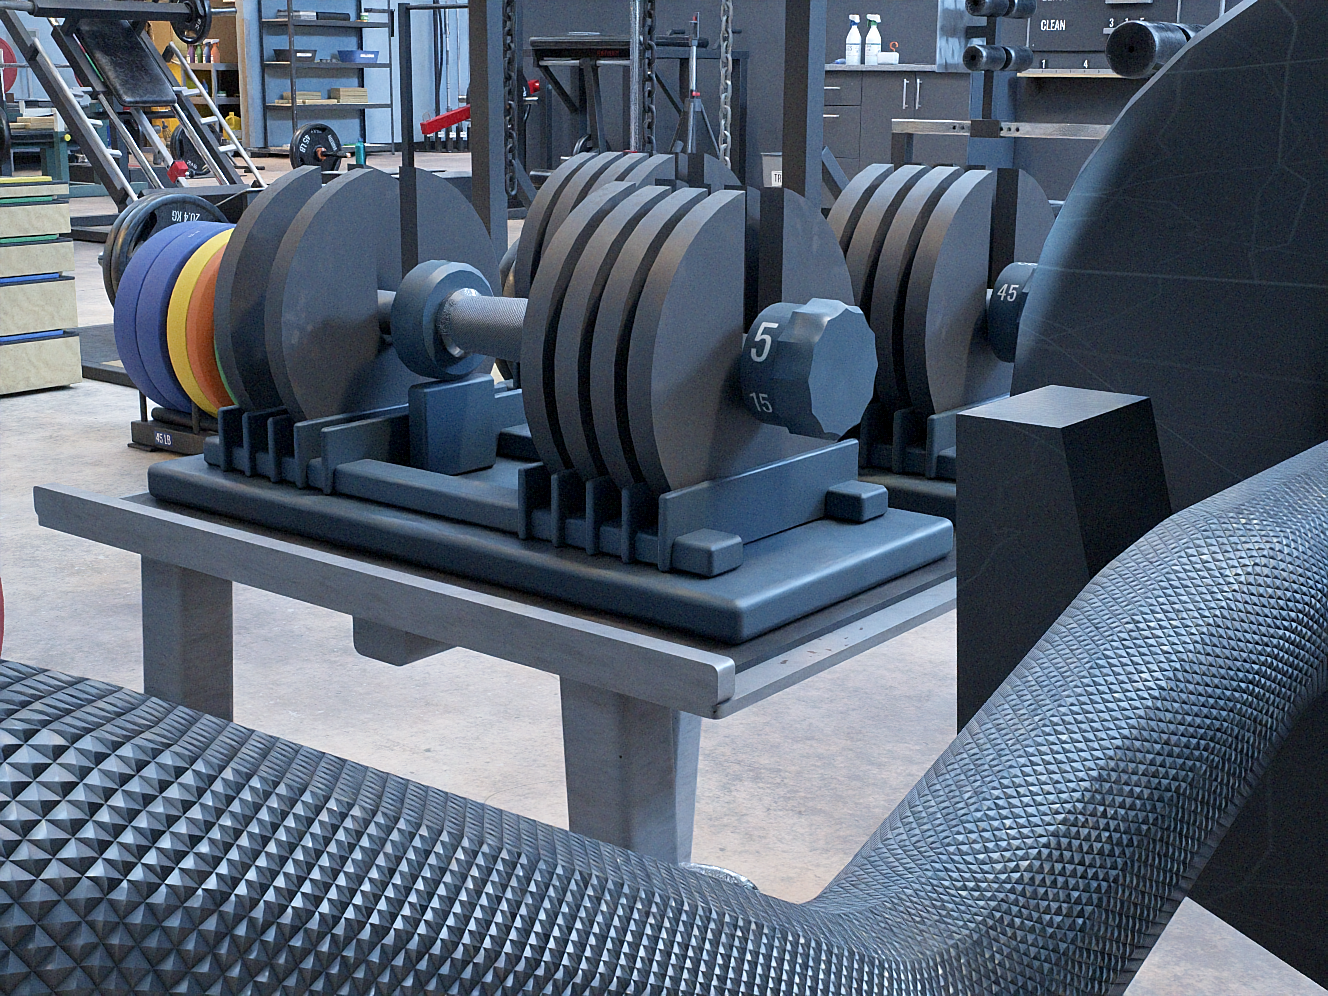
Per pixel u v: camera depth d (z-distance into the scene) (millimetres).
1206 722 177
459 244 1045
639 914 107
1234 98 310
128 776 75
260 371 998
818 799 2084
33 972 68
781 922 127
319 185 1011
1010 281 1017
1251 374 317
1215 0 8838
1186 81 316
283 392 969
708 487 828
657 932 108
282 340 950
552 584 838
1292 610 192
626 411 817
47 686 79
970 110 9233
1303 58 301
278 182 999
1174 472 330
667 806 810
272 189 994
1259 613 189
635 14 5536
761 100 10666
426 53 18608
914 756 2218
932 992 141
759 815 2038
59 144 11462
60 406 4464
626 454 822
